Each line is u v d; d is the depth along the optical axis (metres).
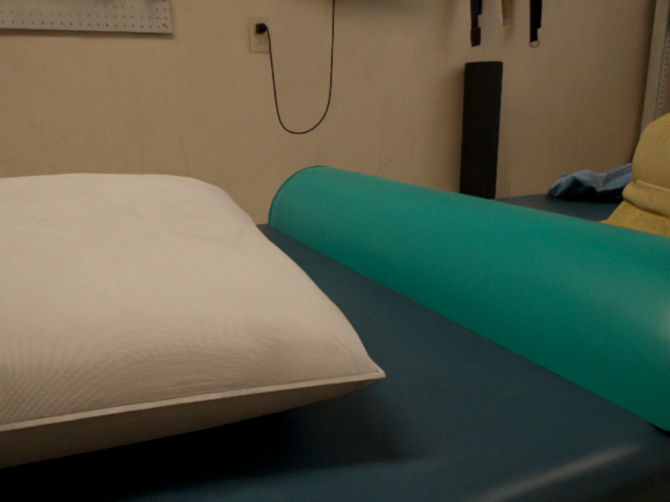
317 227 0.624
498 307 0.382
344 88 2.117
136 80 1.816
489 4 2.290
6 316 0.229
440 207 0.491
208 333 0.240
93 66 1.756
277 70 1.997
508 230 0.413
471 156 2.286
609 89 2.669
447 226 0.460
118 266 0.271
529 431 0.281
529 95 2.482
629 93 2.729
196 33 1.857
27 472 0.256
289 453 0.267
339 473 0.252
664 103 2.845
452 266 0.430
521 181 2.579
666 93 2.834
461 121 2.367
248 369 0.240
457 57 2.287
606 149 2.754
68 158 1.788
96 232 0.305
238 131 1.991
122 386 0.227
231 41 1.909
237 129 1.987
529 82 2.466
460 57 2.292
